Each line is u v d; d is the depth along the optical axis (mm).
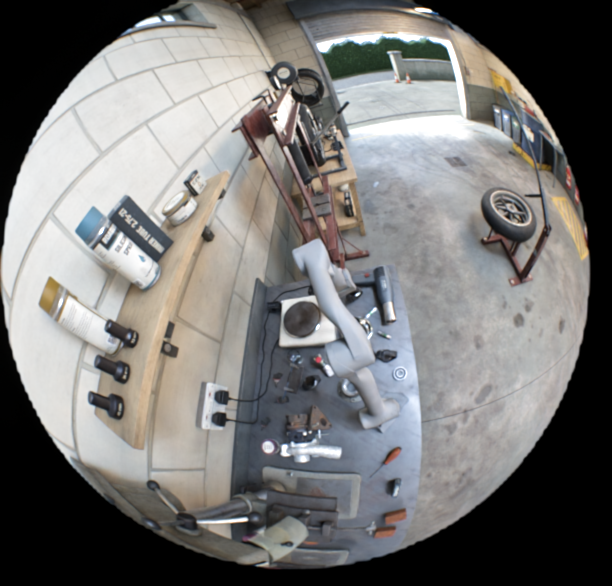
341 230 2216
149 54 414
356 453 558
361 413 536
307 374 791
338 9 1489
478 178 2061
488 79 1829
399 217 2208
